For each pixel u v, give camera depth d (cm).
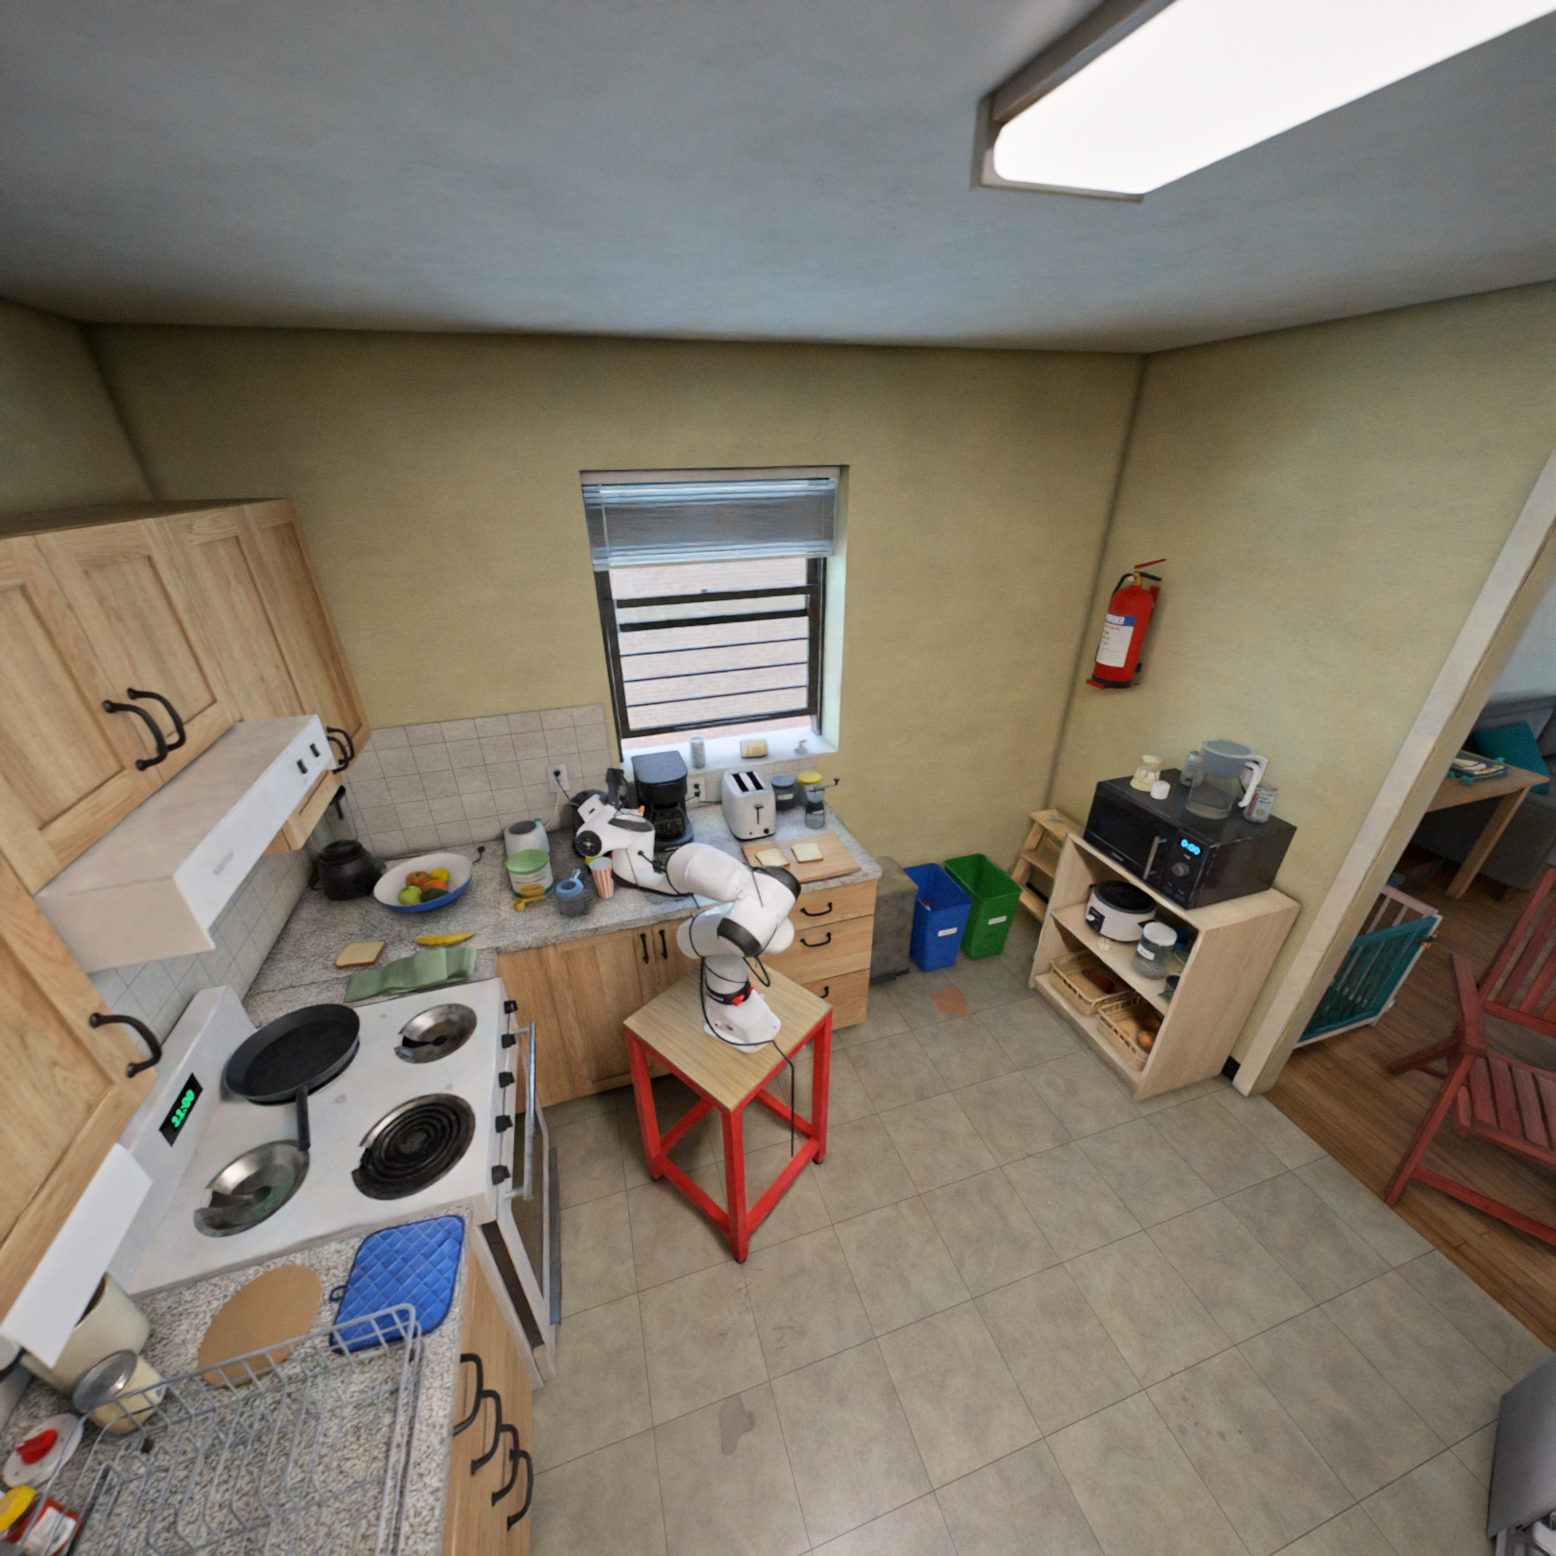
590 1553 141.0
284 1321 105.9
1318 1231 196.5
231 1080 143.2
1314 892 204.4
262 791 106.1
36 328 137.3
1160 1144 222.0
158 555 111.2
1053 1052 256.8
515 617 208.6
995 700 281.7
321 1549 84.0
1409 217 98.2
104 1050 83.2
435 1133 134.3
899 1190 209.5
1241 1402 161.6
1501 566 151.4
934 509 233.8
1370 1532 141.9
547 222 93.7
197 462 168.5
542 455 190.5
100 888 79.2
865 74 58.8
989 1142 223.6
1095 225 99.2
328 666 181.6
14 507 124.2
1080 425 235.7
